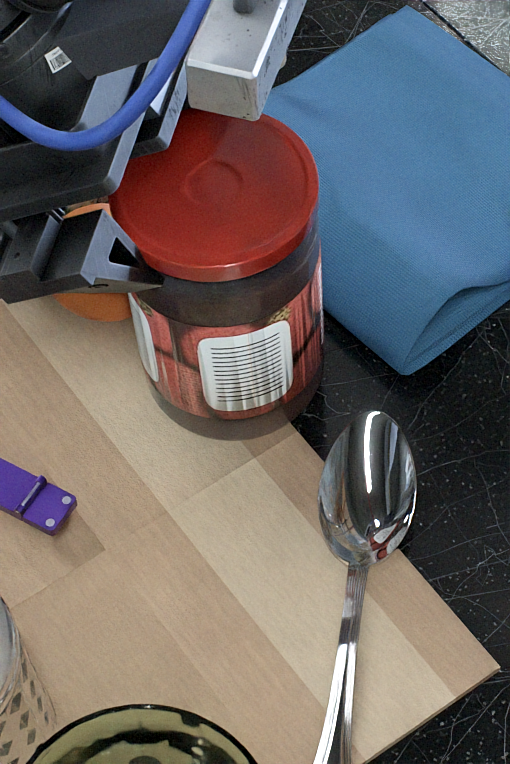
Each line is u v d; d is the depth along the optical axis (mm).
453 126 924
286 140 730
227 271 698
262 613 774
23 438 823
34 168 669
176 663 761
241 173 721
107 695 753
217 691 754
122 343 852
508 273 869
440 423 832
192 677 757
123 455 818
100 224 683
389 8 980
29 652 763
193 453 818
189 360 755
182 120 737
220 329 732
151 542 793
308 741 741
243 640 767
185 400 786
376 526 796
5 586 781
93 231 680
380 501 799
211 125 735
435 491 812
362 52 955
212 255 699
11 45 642
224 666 760
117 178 655
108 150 659
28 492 774
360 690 754
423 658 762
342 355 853
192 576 784
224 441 822
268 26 591
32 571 785
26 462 816
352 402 839
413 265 837
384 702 751
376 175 890
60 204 666
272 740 742
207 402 781
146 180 720
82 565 787
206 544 792
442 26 973
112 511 802
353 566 778
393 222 859
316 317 773
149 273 707
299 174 721
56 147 603
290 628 770
